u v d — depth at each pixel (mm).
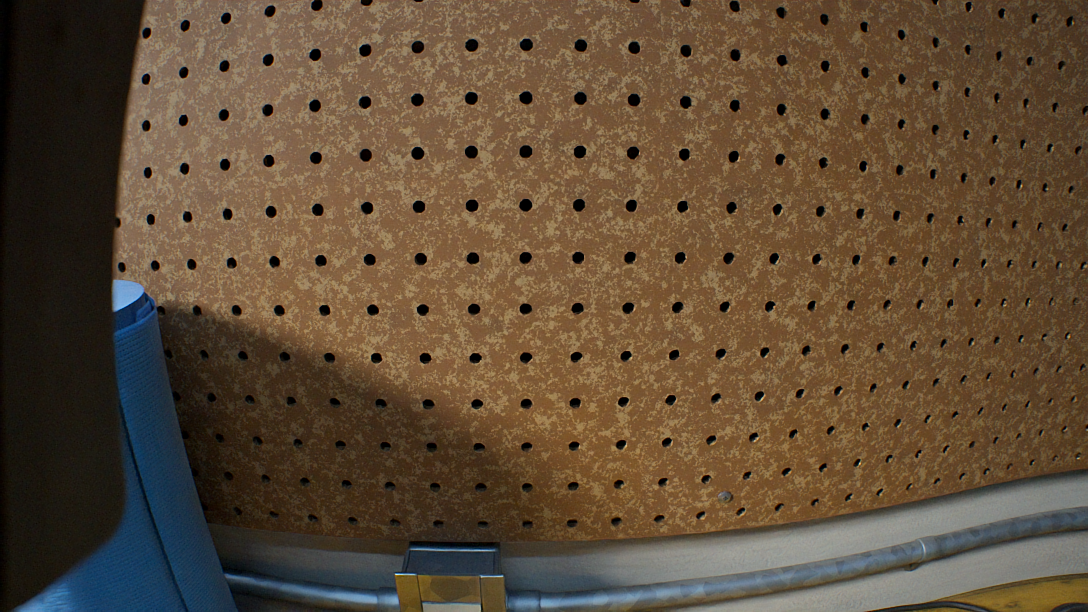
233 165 278
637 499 337
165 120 269
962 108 288
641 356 315
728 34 275
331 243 291
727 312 311
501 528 338
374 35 267
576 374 315
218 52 262
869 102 286
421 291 300
